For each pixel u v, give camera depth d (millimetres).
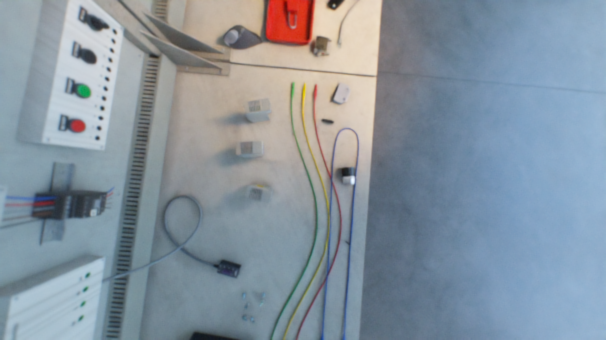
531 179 1395
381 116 1423
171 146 648
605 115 1429
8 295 305
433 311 1331
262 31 677
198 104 658
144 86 559
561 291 1343
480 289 1342
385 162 1400
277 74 666
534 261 1356
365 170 645
